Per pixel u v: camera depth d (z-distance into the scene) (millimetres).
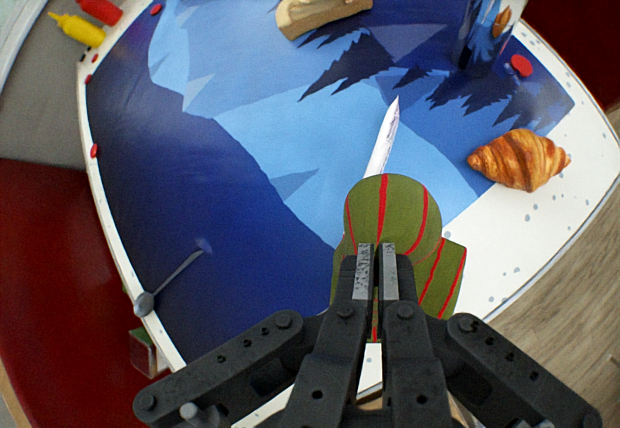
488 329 59
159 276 330
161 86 339
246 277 290
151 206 334
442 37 229
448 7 224
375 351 252
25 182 521
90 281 634
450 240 229
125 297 732
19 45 253
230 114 299
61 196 668
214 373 60
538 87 198
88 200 792
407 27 240
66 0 284
